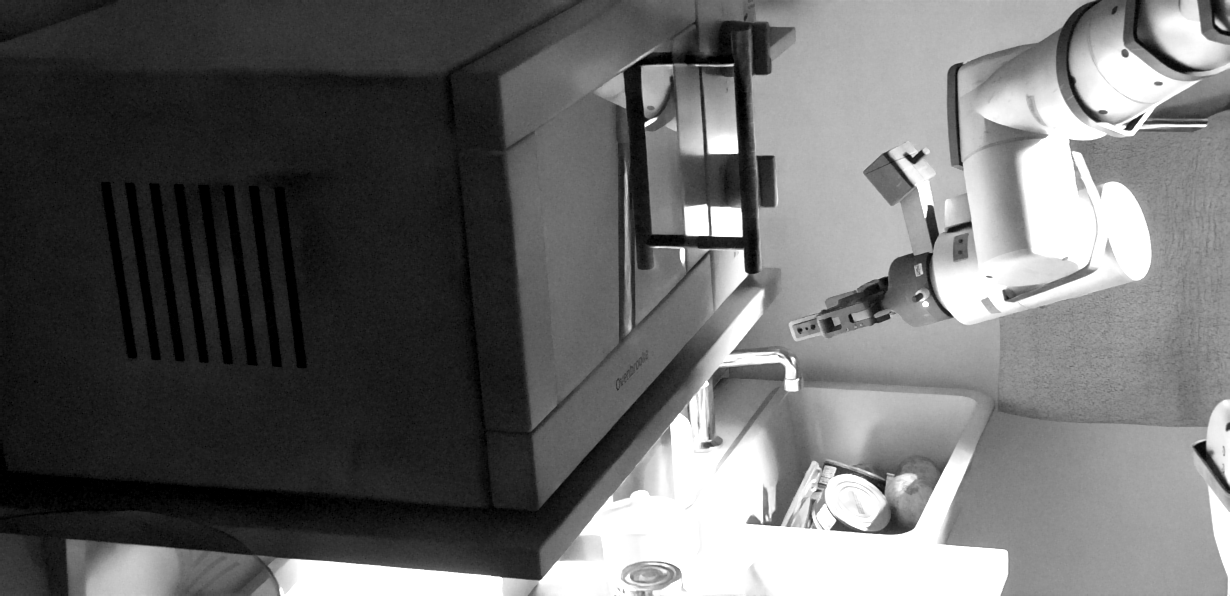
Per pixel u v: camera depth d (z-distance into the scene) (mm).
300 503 1261
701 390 2575
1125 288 2588
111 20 1331
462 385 1178
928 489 2521
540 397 1185
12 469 1303
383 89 1135
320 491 1233
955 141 2011
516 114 1136
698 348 1474
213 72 1167
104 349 1251
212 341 1224
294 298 1196
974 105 1985
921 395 2734
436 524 1218
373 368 1194
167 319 1229
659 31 1357
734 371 2882
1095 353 2620
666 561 2097
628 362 1325
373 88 1137
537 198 1169
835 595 2134
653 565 2011
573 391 1237
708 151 1467
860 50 2680
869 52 2677
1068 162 1975
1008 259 1937
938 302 2112
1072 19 1866
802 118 2734
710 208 1478
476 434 1186
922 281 2109
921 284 2109
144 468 1269
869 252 2763
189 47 1227
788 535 2277
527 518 1218
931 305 2112
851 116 2712
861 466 2709
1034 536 2816
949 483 2454
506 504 1194
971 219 1994
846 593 2137
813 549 2240
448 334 1171
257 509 1257
